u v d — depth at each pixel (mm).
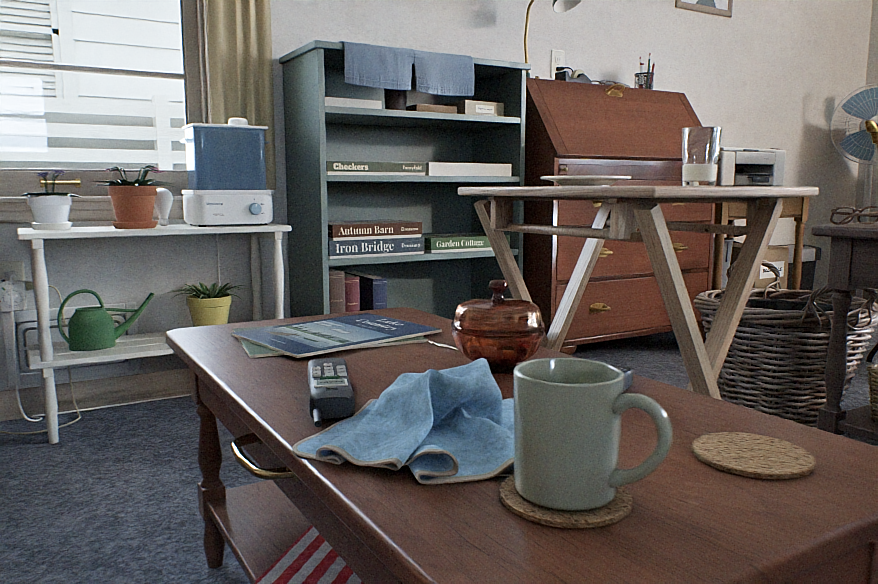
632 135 2606
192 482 1594
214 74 2166
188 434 1906
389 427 662
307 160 2165
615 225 1010
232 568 1233
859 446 655
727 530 494
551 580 431
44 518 1421
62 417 2049
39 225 1851
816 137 3833
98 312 1935
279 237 2068
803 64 3696
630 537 485
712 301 1921
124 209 1916
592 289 2546
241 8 2192
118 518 1420
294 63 2199
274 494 1228
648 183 2622
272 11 2272
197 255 2249
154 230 1891
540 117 2429
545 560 455
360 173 2180
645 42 3111
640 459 624
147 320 2197
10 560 1260
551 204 2413
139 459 1730
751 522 506
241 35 2198
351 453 611
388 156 2523
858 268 1451
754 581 445
